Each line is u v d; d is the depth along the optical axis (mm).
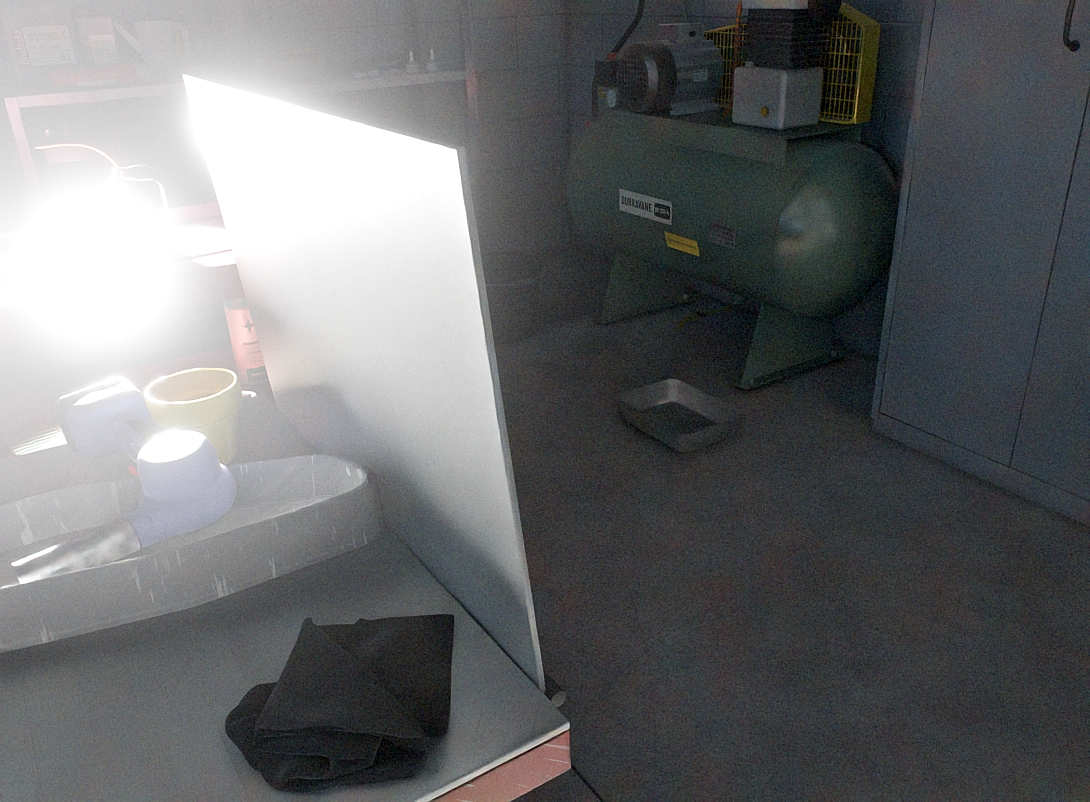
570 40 3867
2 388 2962
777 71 2487
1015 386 2095
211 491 860
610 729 1546
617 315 3343
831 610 1810
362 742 656
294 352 1037
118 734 694
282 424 1172
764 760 1474
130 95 2658
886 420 2436
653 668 1677
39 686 745
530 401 2741
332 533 808
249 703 705
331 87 2973
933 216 2159
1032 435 2092
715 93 2954
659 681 1646
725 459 2379
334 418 986
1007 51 1912
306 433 1131
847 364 2911
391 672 729
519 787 685
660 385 2672
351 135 659
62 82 2574
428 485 789
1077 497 2039
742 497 2206
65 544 799
